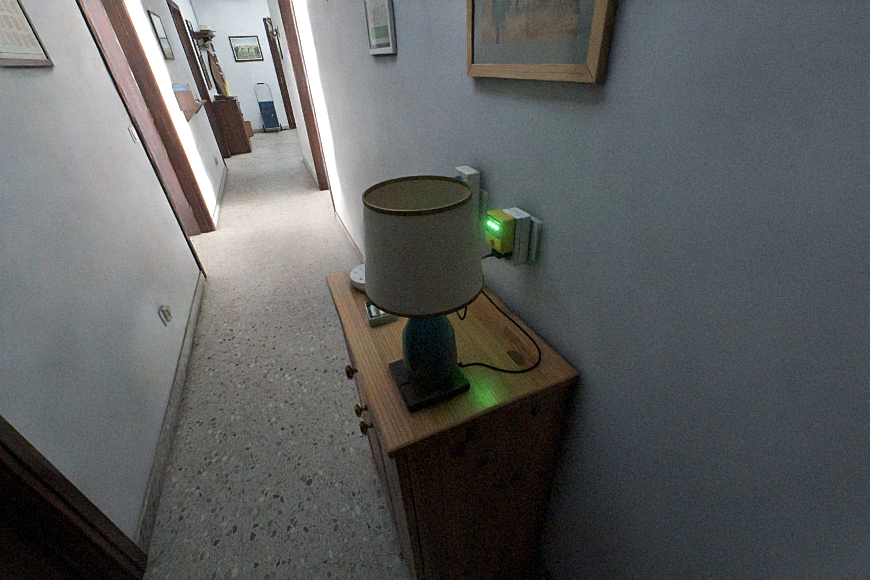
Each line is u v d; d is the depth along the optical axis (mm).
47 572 936
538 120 620
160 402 1606
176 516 1325
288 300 2480
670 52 401
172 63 3836
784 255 353
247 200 4340
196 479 1439
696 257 431
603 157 517
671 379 506
